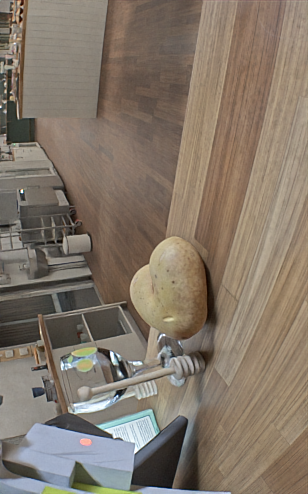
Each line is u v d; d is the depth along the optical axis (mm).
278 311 179
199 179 240
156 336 348
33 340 7195
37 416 2579
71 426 129
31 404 2682
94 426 141
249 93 178
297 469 165
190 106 237
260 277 191
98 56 3177
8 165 6405
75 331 3109
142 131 2449
